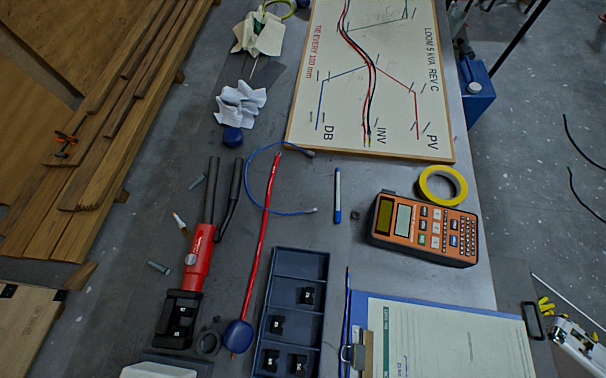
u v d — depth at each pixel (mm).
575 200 1547
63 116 1906
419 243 522
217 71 2157
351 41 853
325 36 869
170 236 597
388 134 682
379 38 854
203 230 551
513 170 1651
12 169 1638
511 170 1651
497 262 887
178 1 2343
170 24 2130
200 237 544
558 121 1807
